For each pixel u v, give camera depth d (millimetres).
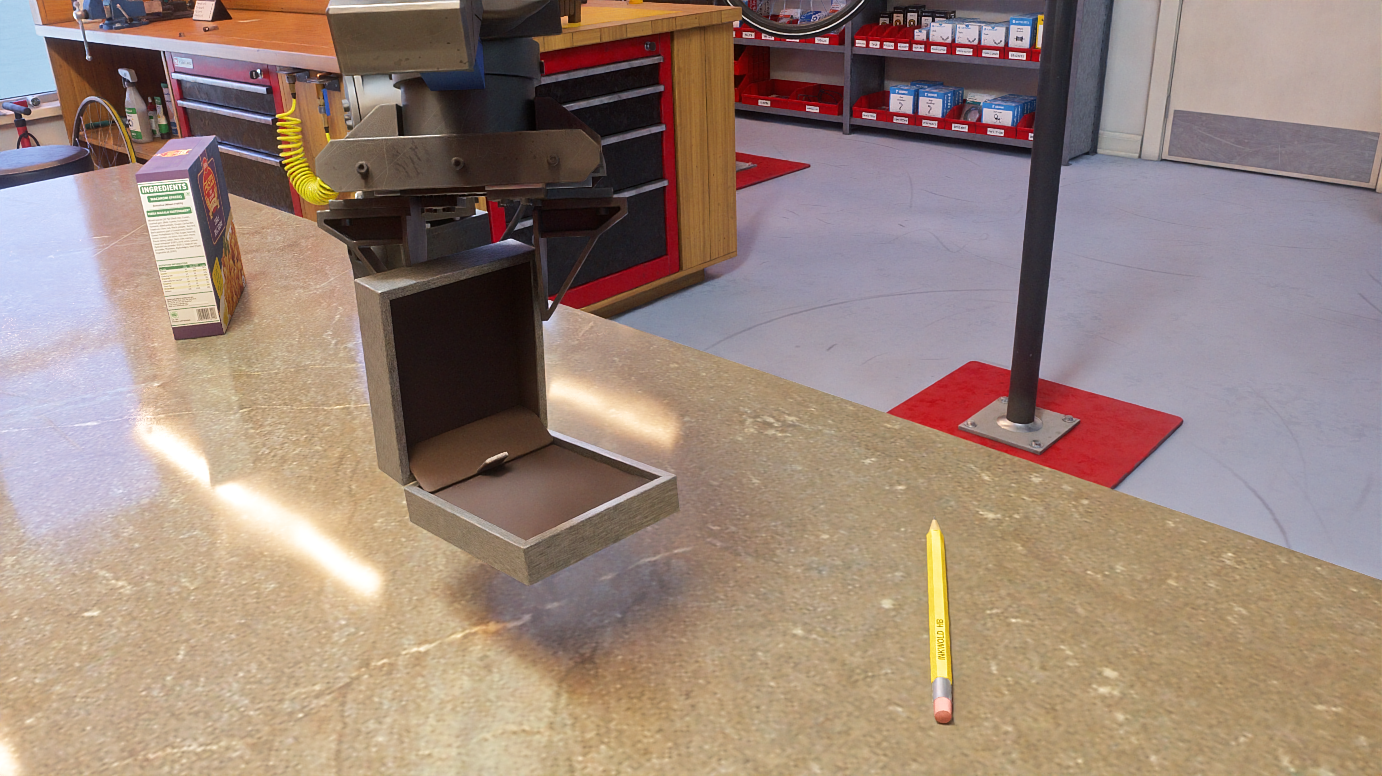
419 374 477
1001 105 5093
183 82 3275
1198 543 524
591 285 3194
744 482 596
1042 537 535
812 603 493
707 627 479
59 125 4158
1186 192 4483
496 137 427
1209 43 4683
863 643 465
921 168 4992
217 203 863
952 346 3066
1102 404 2668
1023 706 425
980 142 5456
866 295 3469
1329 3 4315
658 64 3168
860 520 556
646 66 3133
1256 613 472
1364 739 400
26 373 775
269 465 632
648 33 3063
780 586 506
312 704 441
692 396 699
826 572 515
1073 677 440
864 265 3743
